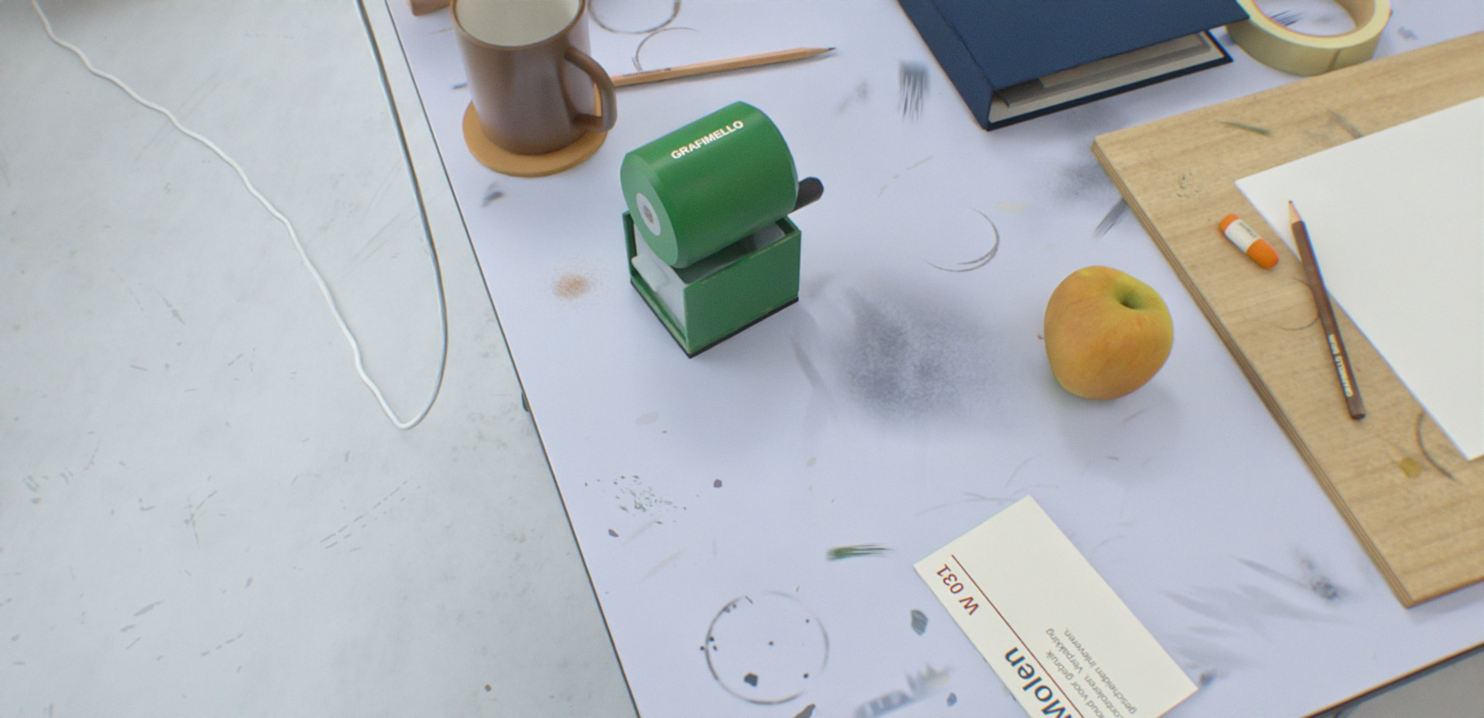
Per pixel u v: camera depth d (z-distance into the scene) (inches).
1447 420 27.47
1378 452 27.16
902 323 29.87
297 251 69.48
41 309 67.63
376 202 71.33
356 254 69.28
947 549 26.52
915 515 27.09
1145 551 26.52
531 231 31.65
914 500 27.29
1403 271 29.73
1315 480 27.35
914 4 34.86
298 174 72.62
